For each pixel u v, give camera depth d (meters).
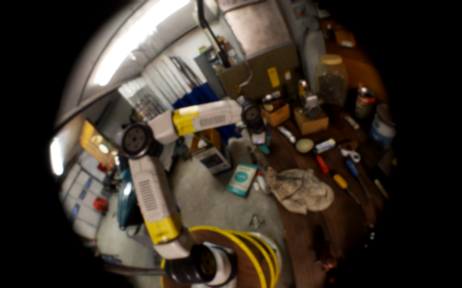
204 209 1.557
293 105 0.688
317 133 0.472
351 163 0.287
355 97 0.402
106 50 0.915
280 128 0.592
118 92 3.144
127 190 1.372
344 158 0.332
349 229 0.189
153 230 0.216
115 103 3.919
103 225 2.735
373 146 0.264
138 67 2.721
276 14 0.512
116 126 4.868
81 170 3.226
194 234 0.489
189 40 2.969
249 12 0.520
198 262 0.205
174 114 0.295
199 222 1.442
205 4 1.395
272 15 0.523
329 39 0.330
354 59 0.278
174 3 0.910
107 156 3.122
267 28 0.605
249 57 0.775
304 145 0.420
